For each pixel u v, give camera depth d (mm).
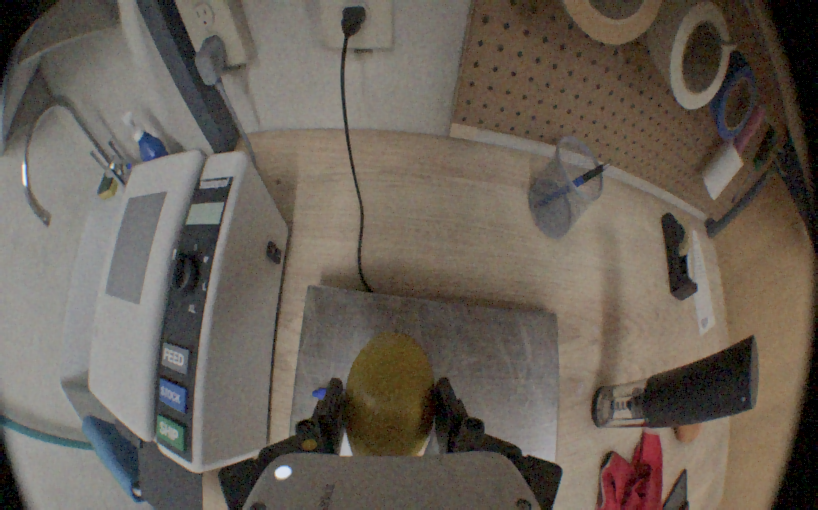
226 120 369
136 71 254
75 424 274
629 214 385
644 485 199
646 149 296
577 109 290
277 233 309
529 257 352
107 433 278
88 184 396
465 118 346
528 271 346
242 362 226
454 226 364
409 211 369
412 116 395
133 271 168
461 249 354
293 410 241
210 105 319
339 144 405
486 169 395
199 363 163
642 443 252
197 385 158
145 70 261
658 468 220
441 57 307
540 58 249
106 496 325
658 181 339
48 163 195
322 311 273
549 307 330
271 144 407
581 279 343
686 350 298
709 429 233
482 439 105
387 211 369
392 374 139
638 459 245
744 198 219
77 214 358
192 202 203
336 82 349
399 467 82
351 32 217
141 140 313
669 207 401
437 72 327
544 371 255
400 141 407
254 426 239
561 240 362
